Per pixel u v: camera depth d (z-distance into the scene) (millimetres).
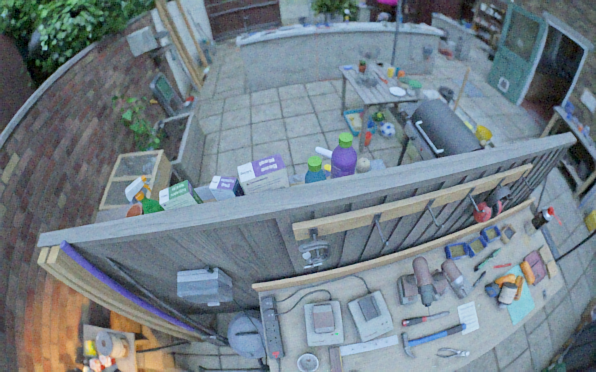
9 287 375
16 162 606
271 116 3215
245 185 650
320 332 763
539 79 2883
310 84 3709
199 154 2734
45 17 704
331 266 982
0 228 421
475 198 766
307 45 3219
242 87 3860
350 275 997
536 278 788
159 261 658
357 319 822
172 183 2355
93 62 1371
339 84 3660
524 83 2866
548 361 838
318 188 553
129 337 896
